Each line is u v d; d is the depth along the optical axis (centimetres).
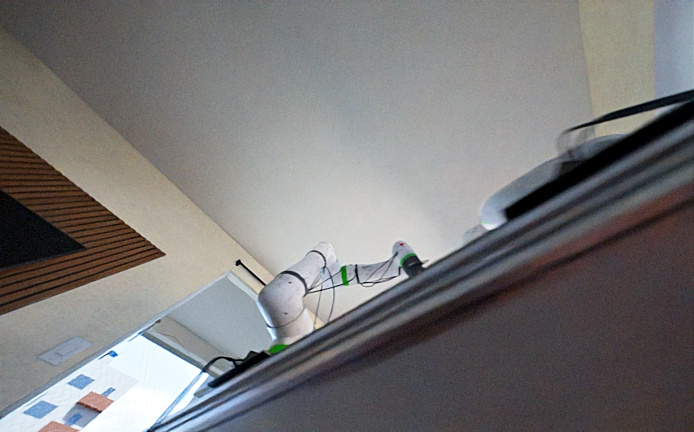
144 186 150.3
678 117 21.4
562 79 135.9
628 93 122.0
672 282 25.6
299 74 137.1
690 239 22.8
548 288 26.4
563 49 128.9
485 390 37.9
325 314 242.6
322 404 41.3
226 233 193.8
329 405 41.4
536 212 22.7
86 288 98.6
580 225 18.6
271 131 153.2
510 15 122.2
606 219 17.4
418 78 137.0
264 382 34.7
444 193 172.8
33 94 122.5
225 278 233.9
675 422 42.3
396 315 26.7
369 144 156.2
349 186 171.4
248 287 183.0
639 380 35.6
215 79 139.1
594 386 36.7
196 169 167.1
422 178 167.4
